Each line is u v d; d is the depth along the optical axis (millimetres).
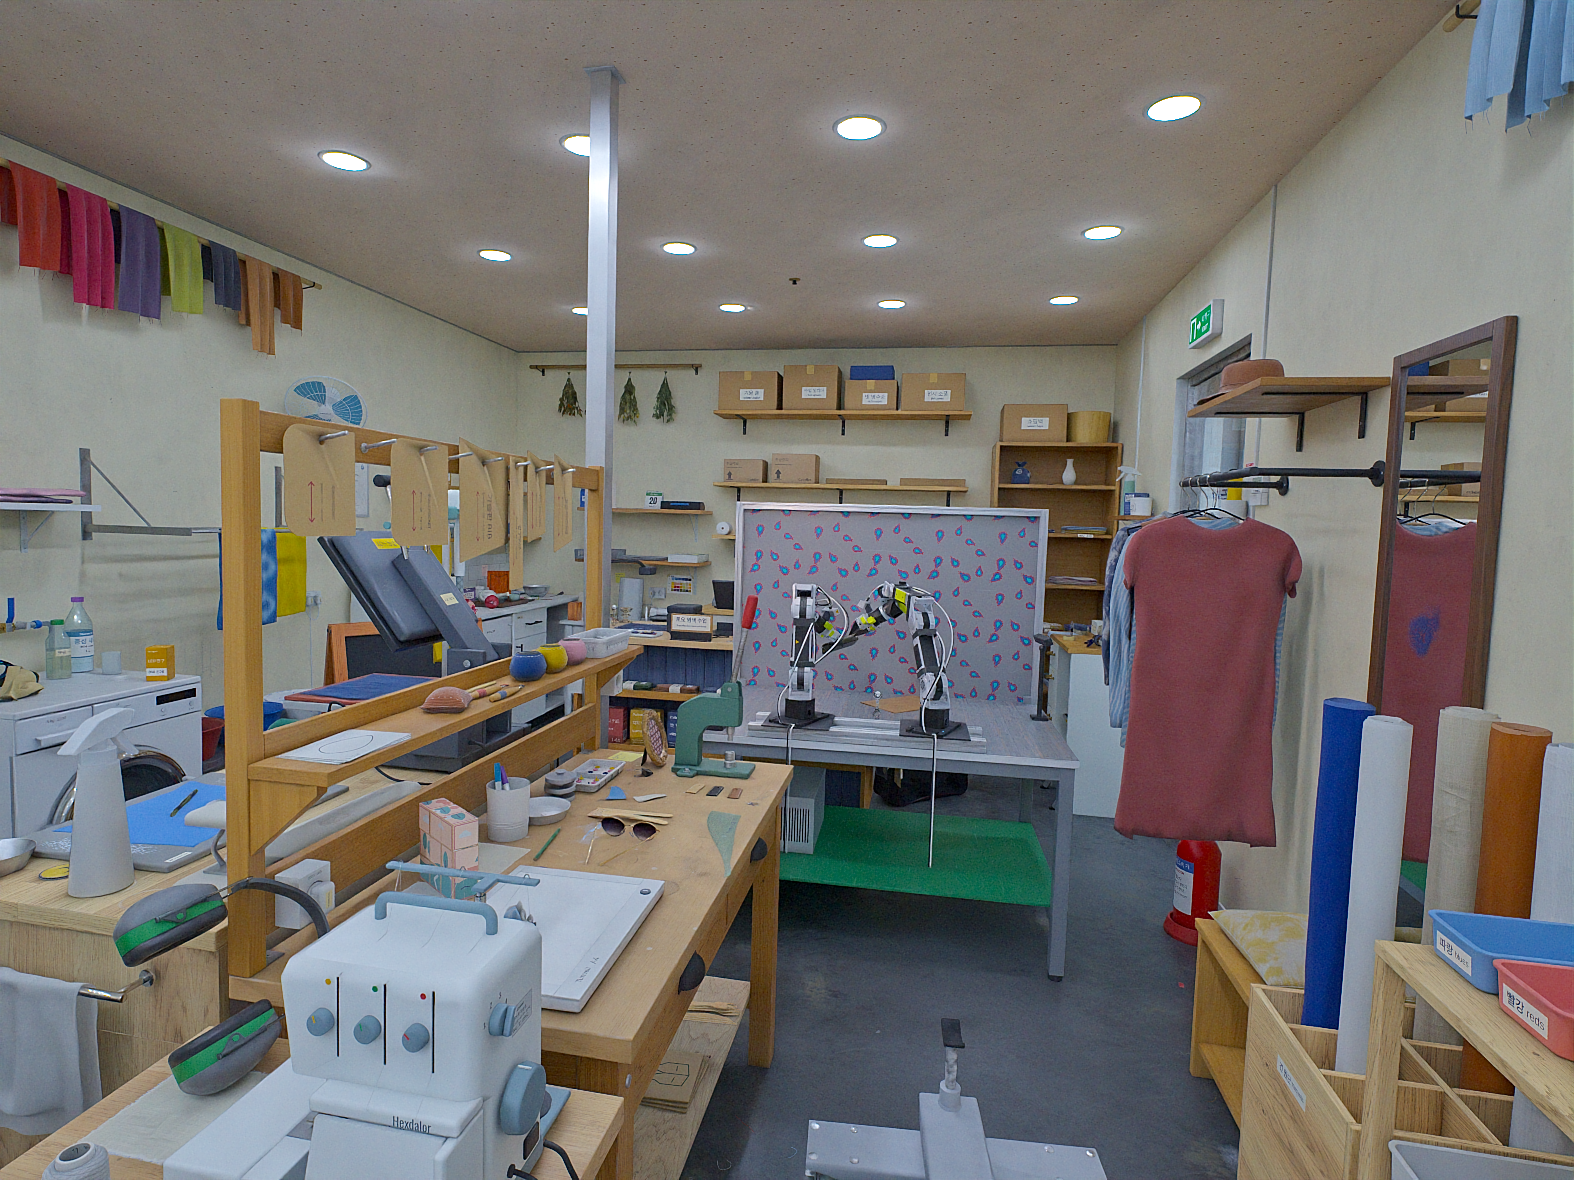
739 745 2752
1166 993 2573
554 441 6042
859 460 5616
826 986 2556
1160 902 3209
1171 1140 1948
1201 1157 1898
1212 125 2425
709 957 1496
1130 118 2398
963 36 2023
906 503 5571
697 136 2590
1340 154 2367
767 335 5298
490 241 3640
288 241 3721
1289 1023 1558
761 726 2737
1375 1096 1228
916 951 2783
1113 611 2559
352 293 4339
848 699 3371
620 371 5911
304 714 3682
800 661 2791
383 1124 737
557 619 6096
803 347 5625
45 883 1253
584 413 5846
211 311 3506
